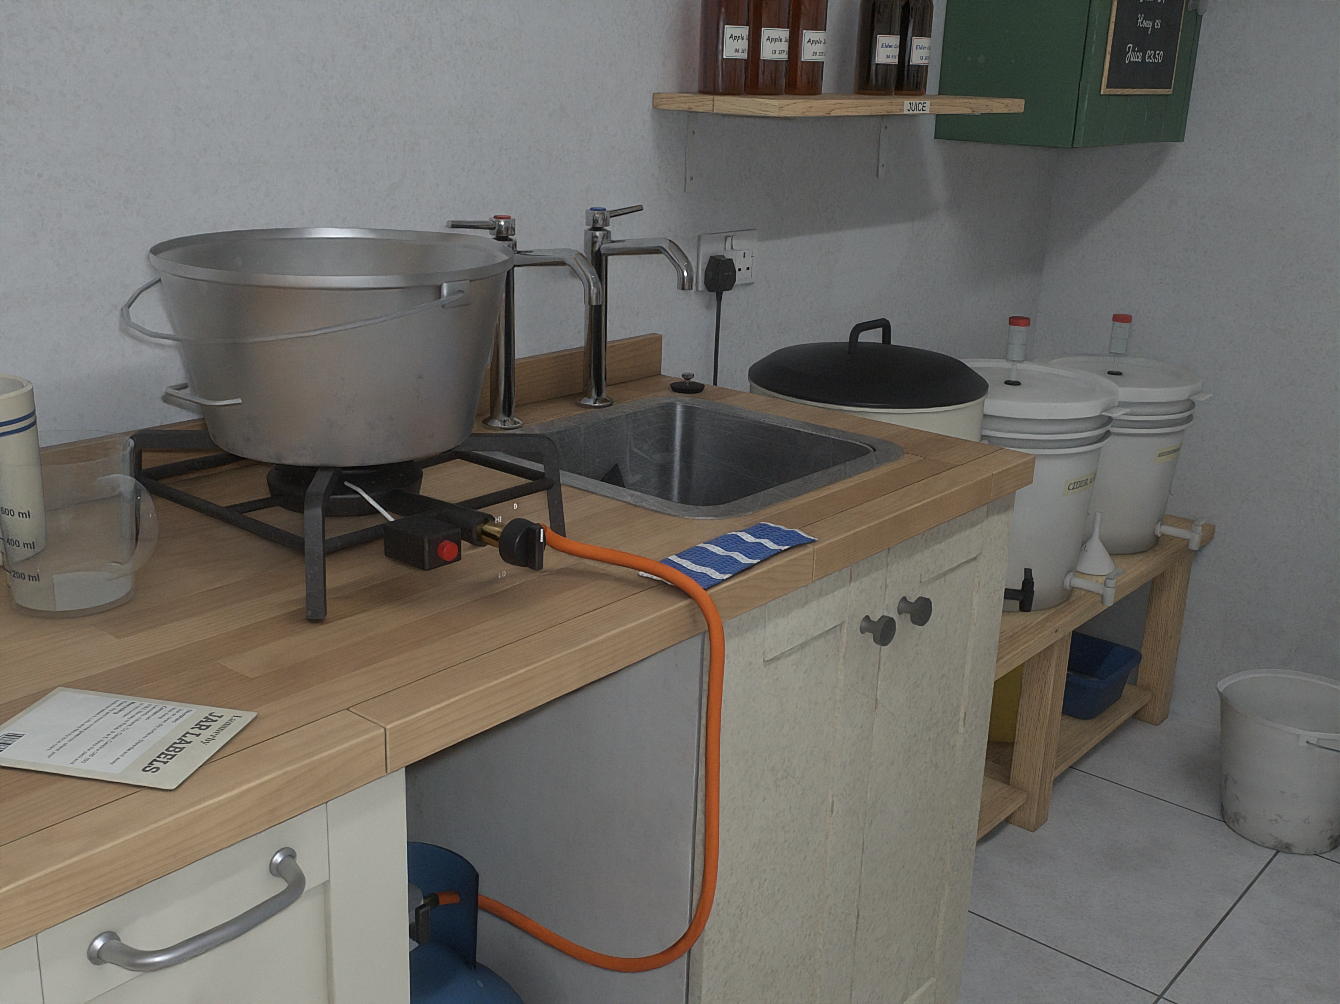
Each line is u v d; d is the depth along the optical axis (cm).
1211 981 219.8
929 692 169.5
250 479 150.8
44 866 79.6
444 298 114.3
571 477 154.9
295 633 111.9
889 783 164.9
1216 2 275.0
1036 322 312.7
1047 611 244.3
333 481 118.5
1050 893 241.2
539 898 155.6
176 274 114.1
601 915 149.4
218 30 145.4
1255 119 274.9
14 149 132.2
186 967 91.9
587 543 134.8
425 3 164.8
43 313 137.8
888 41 221.9
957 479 160.2
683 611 121.4
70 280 139.1
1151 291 295.0
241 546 130.7
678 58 201.1
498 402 173.6
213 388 118.9
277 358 114.1
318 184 158.8
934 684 170.1
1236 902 241.0
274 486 127.0
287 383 115.2
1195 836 261.1
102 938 85.1
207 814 86.9
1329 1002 216.2
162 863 85.2
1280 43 269.3
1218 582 299.0
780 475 182.4
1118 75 247.0
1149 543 276.3
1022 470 169.6
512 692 106.4
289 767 91.3
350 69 158.8
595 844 147.6
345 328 110.5
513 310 171.1
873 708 157.5
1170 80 265.2
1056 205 304.2
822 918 159.6
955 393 200.9
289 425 117.1
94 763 90.2
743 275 223.1
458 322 118.9
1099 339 304.4
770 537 137.1
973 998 213.4
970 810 185.5
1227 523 295.1
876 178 248.7
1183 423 268.4
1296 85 269.0
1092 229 300.3
